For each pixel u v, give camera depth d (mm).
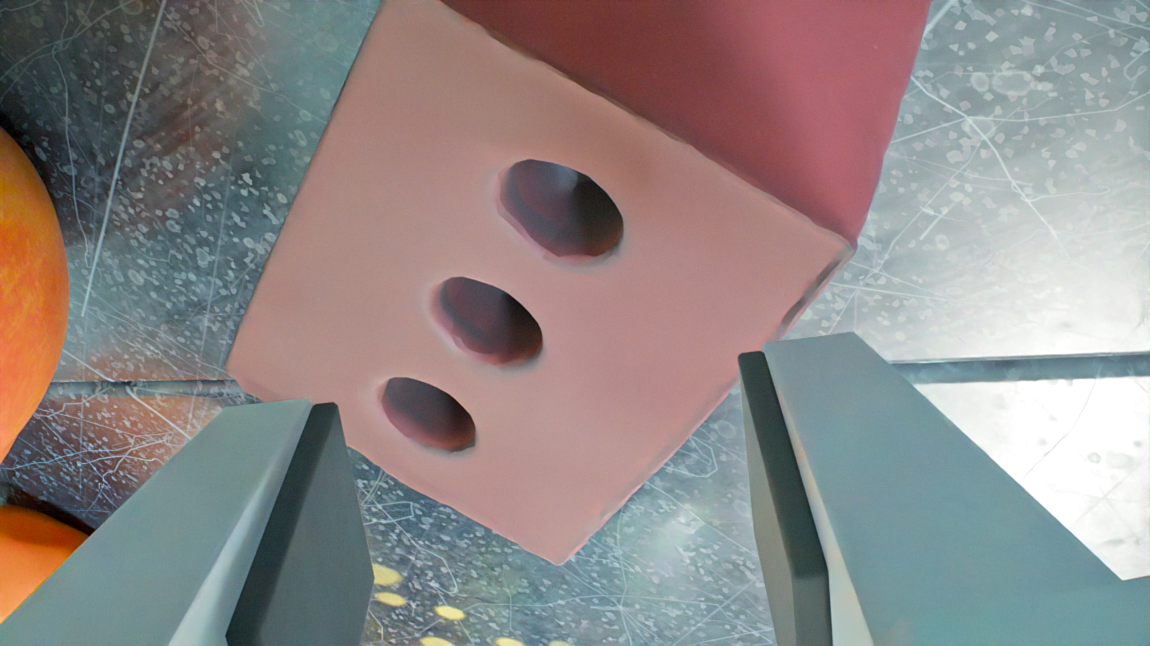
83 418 320
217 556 83
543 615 313
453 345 176
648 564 286
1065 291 206
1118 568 243
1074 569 67
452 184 156
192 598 78
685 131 143
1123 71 178
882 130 154
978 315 214
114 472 332
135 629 74
